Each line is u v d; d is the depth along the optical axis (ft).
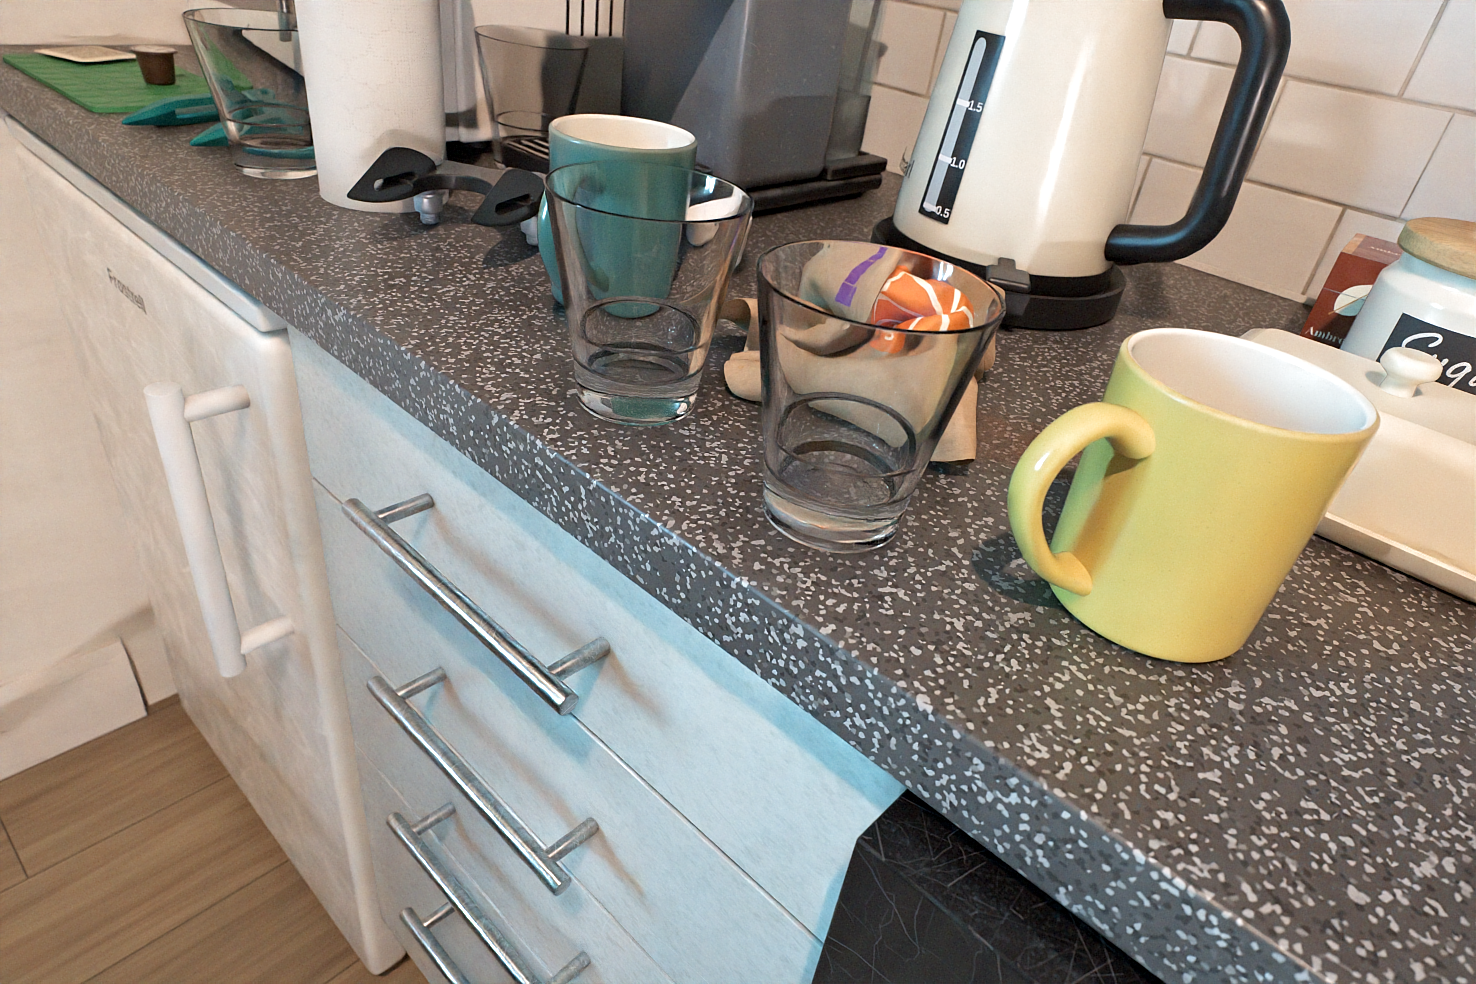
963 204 1.854
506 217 1.722
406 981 3.455
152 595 3.802
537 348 1.521
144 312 2.461
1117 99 1.727
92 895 3.579
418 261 1.785
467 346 1.494
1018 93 1.734
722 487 1.229
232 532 2.595
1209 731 0.949
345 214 1.962
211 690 3.608
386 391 1.553
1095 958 0.880
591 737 1.603
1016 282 1.725
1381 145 2.104
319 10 1.788
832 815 1.201
